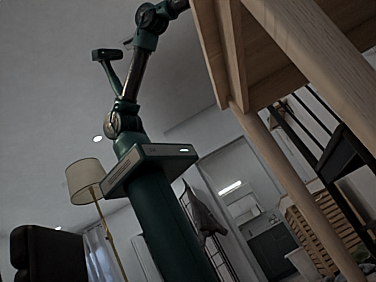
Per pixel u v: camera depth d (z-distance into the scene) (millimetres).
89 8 3014
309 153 1297
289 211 2453
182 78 4535
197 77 4677
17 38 2935
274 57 996
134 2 3180
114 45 3506
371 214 2373
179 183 7484
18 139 4040
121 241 7305
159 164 1307
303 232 2384
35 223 6178
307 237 2367
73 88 3752
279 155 964
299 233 2579
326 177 1222
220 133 5335
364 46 1040
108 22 3233
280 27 421
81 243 2373
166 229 1201
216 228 4257
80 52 3379
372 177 2371
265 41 905
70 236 2259
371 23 1062
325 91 402
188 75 4541
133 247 7201
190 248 1181
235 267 4609
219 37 803
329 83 382
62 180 5329
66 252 2147
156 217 1223
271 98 1045
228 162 7414
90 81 3783
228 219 4973
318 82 406
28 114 3767
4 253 5820
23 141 4112
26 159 4441
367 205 2355
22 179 4789
